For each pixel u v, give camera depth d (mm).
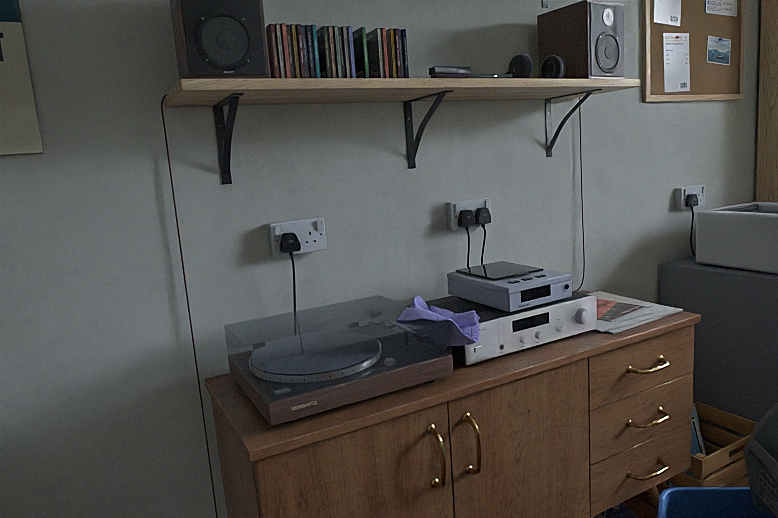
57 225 1226
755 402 1911
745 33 2284
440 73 1346
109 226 1275
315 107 1469
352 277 1576
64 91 1203
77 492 1306
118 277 1296
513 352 1410
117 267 1292
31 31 1163
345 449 1115
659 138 2108
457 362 1371
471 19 1661
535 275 1467
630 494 1557
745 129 2357
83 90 1219
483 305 1479
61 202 1225
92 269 1268
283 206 1460
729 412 2000
